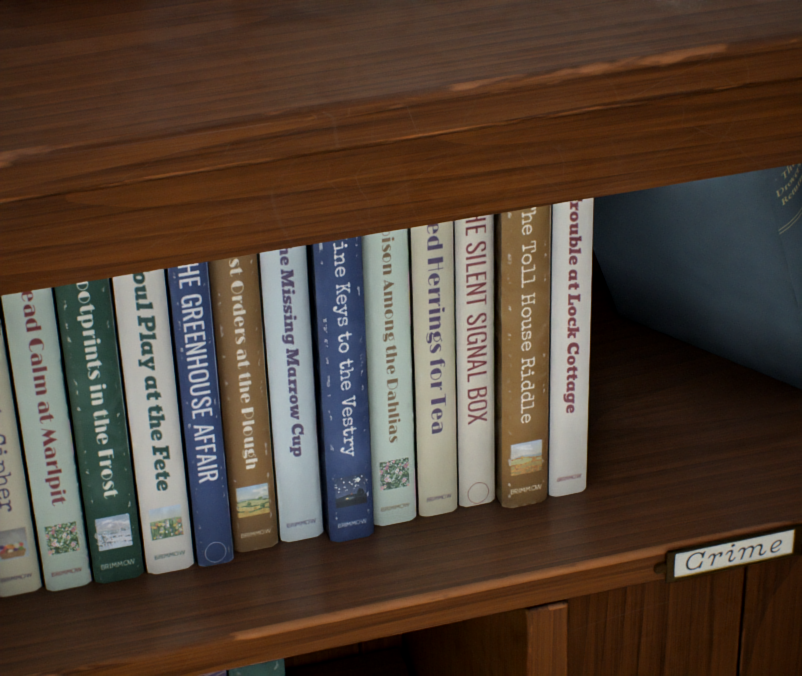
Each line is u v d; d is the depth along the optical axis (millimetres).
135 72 784
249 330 894
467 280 913
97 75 783
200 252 793
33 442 892
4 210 753
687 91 794
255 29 814
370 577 938
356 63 786
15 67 791
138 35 812
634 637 1305
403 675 1228
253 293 885
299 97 763
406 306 910
